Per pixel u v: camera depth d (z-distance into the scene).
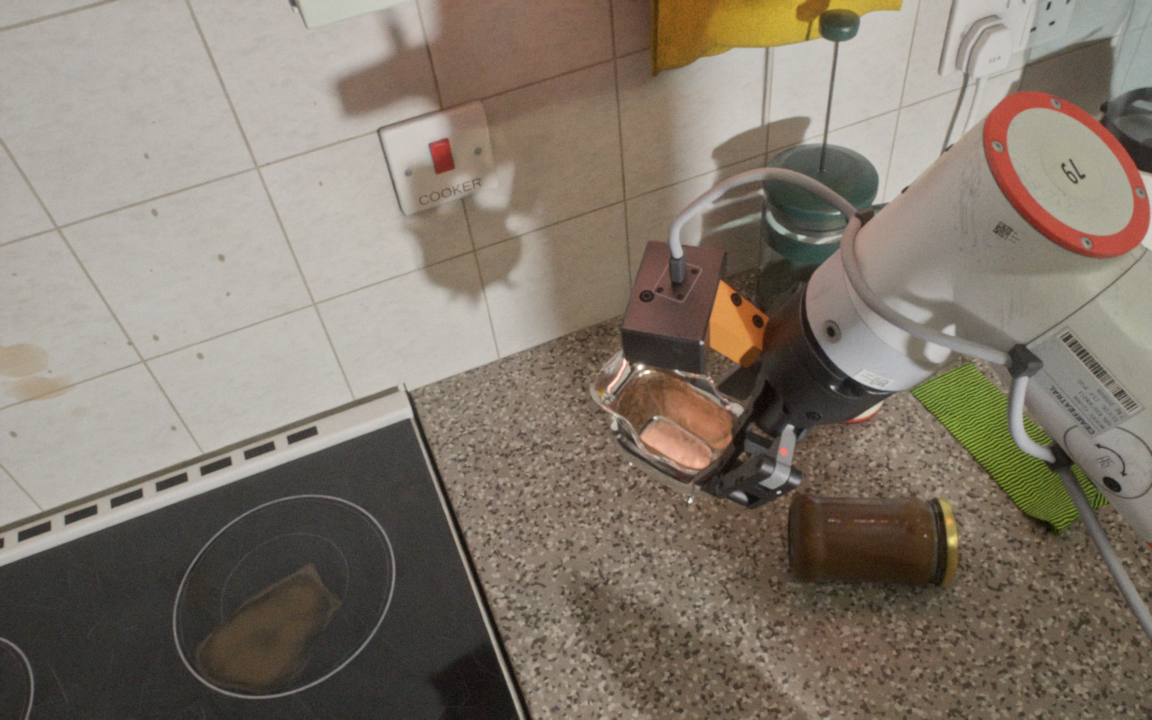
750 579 0.796
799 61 0.870
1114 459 0.392
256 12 0.660
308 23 0.359
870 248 0.445
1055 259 0.377
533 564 0.825
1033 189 0.375
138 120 0.680
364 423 0.933
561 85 0.792
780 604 0.779
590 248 0.930
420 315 0.906
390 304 0.883
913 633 0.752
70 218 0.710
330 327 0.875
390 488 0.893
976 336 0.417
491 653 0.775
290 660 0.787
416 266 0.864
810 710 0.720
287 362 0.884
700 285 0.528
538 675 0.758
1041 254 0.377
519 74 0.770
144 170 0.706
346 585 0.829
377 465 0.912
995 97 1.002
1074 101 1.055
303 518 0.879
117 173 0.700
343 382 0.928
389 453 0.920
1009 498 0.824
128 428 0.866
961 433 0.871
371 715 0.750
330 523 0.873
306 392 0.918
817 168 0.843
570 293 0.962
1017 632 0.745
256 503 0.896
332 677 0.774
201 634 0.811
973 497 0.828
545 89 0.789
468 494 0.880
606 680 0.751
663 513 0.847
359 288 0.857
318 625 0.806
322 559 0.848
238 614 0.820
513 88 0.777
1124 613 0.747
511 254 0.897
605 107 0.824
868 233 0.452
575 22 0.757
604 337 0.995
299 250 0.805
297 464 0.922
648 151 0.875
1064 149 0.393
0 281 0.723
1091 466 0.405
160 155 0.703
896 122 0.972
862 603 0.773
